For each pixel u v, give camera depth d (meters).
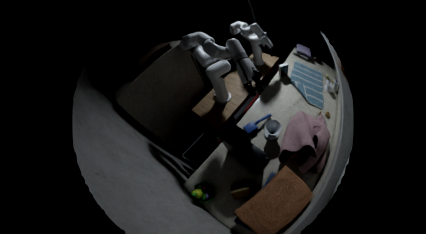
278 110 0.789
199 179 0.707
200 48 0.818
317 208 0.074
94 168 0.177
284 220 0.338
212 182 0.678
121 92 0.713
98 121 0.373
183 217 0.365
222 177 0.678
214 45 0.561
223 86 0.891
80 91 0.249
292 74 0.909
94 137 0.273
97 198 0.096
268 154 0.667
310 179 0.488
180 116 1.214
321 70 0.837
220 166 0.717
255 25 0.707
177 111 1.158
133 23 1.539
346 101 0.124
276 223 0.342
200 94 1.264
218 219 0.543
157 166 0.675
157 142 1.251
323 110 0.657
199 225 0.374
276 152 0.657
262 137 0.732
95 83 0.553
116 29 1.262
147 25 1.860
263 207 0.419
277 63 1.188
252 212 0.424
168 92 0.991
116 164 0.315
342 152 0.095
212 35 3.087
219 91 0.916
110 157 0.308
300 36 1.738
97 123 0.354
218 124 0.917
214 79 0.814
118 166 0.318
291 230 0.076
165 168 0.766
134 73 0.812
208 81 2.572
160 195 0.406
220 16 2.861
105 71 1.194
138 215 0.198
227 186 0.642
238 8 2.207
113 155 0.337
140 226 0.158
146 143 0.873
